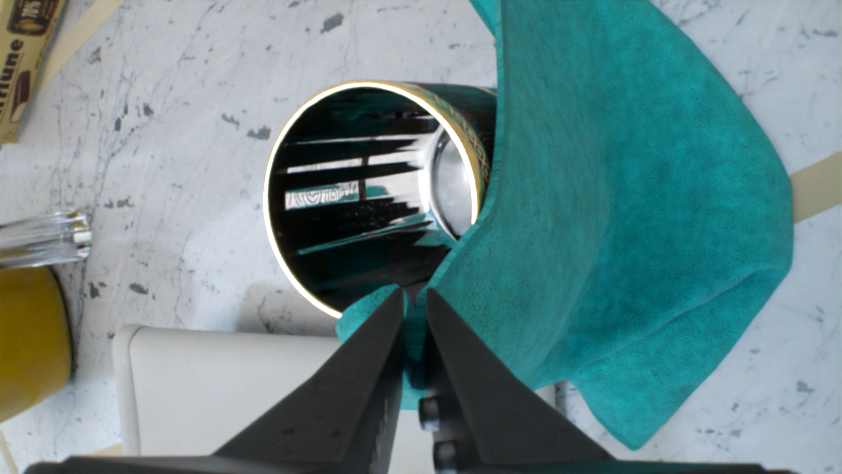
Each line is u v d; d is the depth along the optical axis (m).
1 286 0.386
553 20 0.217
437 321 0.109
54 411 0.476
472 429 0.077
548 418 0.080
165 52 0.364
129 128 0.385
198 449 0.306
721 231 0.227
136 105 0.380
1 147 0.463
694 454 0.261
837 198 0.223
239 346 0.297
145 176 0.383
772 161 0.222
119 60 0.383
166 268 0.385
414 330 0.121
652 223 0.248
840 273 0.226
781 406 0.242
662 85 0.236
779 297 0.238
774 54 0.227
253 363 0.292
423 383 0.119
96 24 0.390
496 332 0.145
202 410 0.304
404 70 0.298
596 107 0.235
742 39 0.232
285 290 0.345
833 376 0.231
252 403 0.296
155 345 0.307
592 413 0.276
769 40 0.227
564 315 0.192
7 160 0.460
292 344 0.292
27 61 0.400
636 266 0.249
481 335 0.140
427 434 0.279
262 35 0.331
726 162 0.226
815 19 0.217
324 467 0.062
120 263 0.405
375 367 0.093
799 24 0.220
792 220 0.225
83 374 0.446
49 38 0.409
